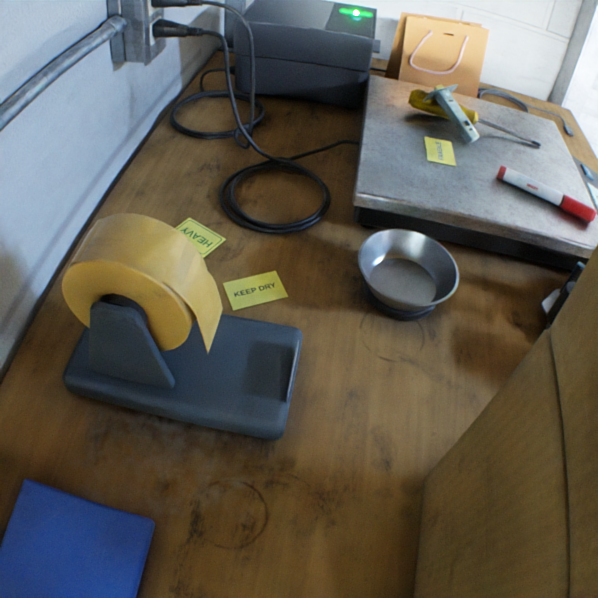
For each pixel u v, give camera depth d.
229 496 0.368
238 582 0.324
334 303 0.497
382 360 0.459
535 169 0.588
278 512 0.363
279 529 0.354
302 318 0.482
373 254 0.513
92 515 0.331
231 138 0.671
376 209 0.526
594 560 0.130
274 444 0.399
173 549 0.336
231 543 0.344
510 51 0.960
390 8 0.949
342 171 0.639
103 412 0.402
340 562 0.340
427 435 0.413
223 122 0.698
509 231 0.511
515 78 1.010
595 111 0.961
